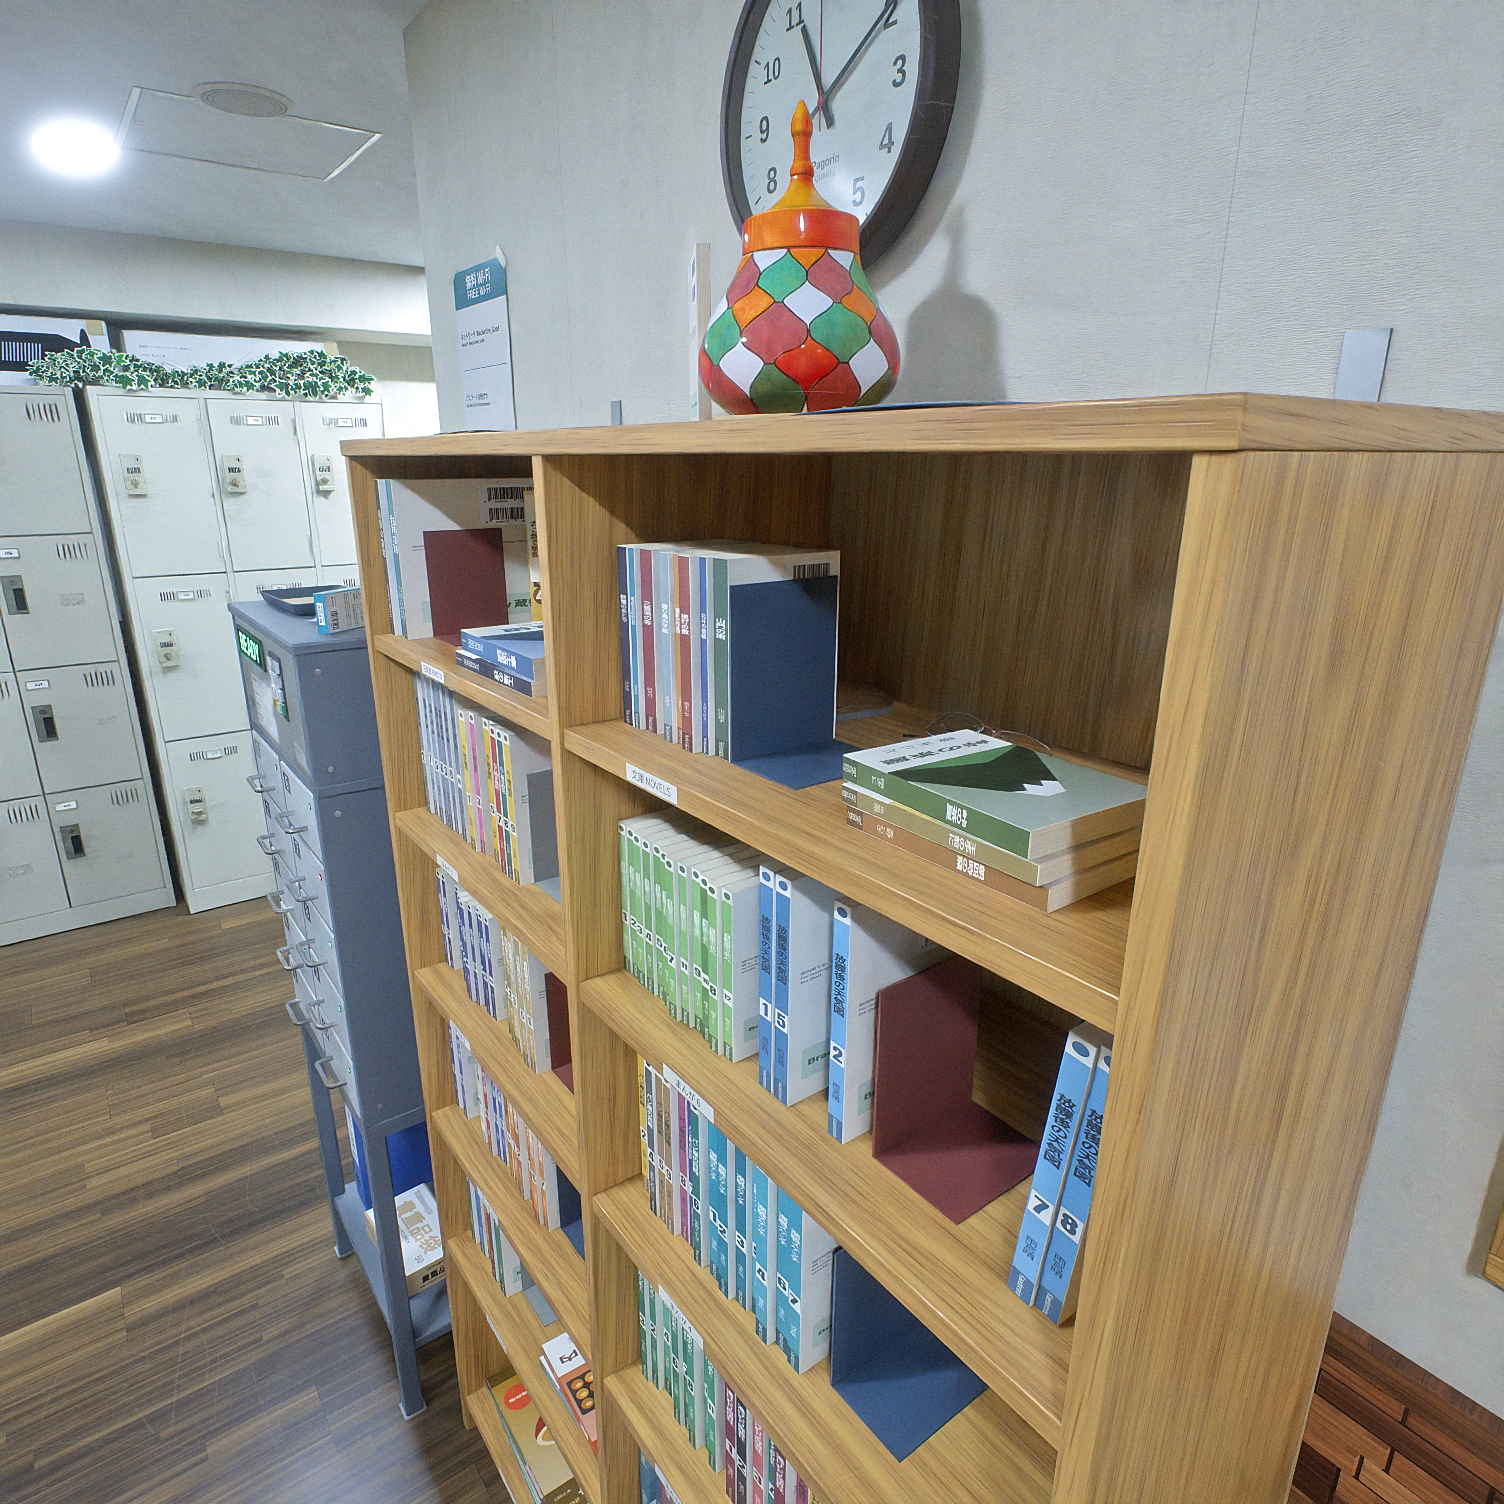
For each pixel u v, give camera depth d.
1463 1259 0.599
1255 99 0.575
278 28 1.549
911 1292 0.544
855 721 0.807
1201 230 0.613
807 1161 0.641
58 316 3.092
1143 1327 0.447
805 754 0.712
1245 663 0.346
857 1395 0.733
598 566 0.771
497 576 1.212
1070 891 0.473
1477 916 0.559
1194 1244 0.460
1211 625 0.329
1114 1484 0.475
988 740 0.606
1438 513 0.420
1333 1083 0.529
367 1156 1.471
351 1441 1.593
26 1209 2.085
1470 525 0.447
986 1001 0.829
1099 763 0.696
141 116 1.945
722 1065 0.742
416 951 1.338
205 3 1.464
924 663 0.840
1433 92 0.506
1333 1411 0.681
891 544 0.846
